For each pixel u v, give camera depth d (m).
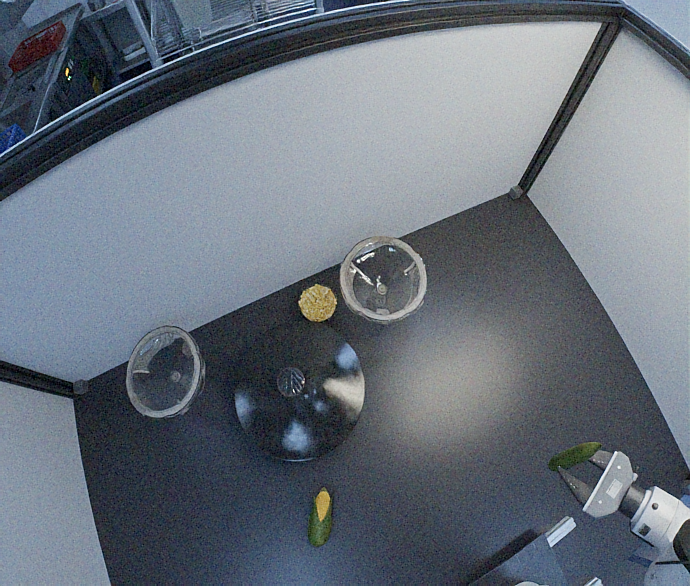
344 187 0.776
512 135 0.883
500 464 0.830
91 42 2.815
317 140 0.616
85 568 0.621
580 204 0.967
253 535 0.760
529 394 0.906
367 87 0.555
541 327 0.989
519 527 0.755
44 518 0.581
